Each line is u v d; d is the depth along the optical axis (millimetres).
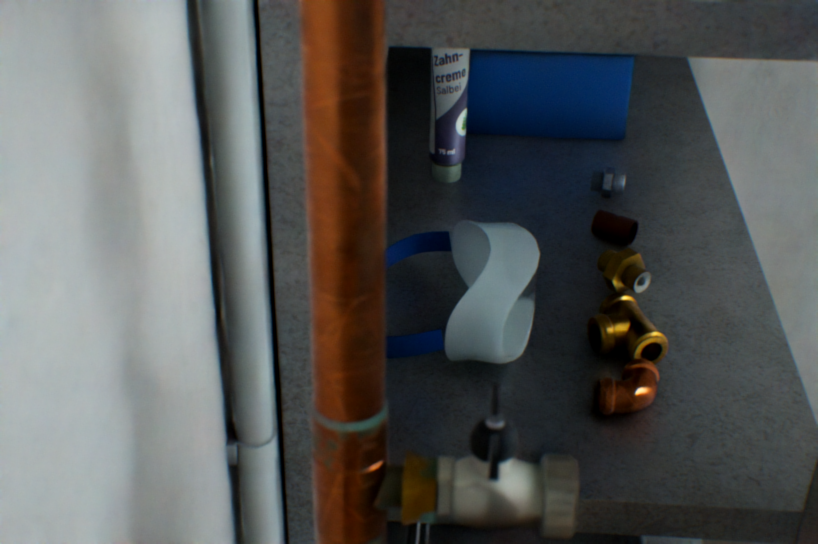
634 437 883
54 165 354
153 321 474
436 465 473
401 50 1543
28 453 344
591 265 1092
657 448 872
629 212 1179
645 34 641
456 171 1223
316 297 422
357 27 363
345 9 359
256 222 565
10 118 319
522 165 1264
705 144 1314
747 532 831
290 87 670
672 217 1171
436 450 867
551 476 464
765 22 633
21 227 331
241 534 691
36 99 337
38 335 348
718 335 998
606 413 897
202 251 554
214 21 505
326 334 427
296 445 813
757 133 1673
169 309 498
